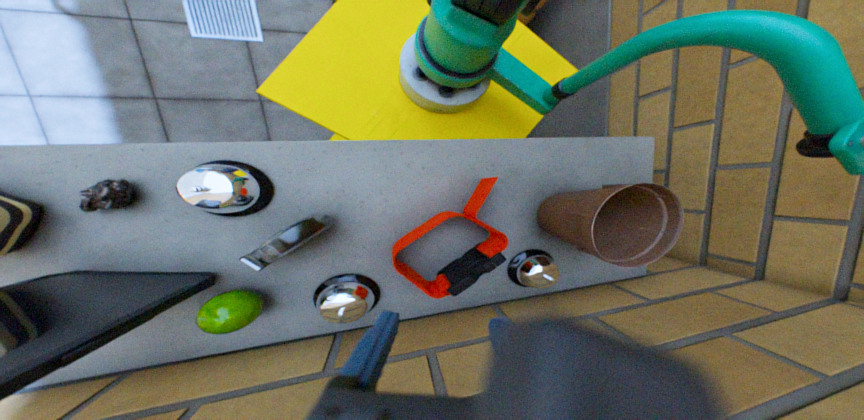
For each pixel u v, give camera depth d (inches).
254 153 10.31
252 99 31.69
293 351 11.29
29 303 7.15
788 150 13.94
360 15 13.65
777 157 14.44
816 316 11.62
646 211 11.77
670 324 11.65
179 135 30.49
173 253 10.20
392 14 14.02
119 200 8.90
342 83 13.98
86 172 9.12
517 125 17.01
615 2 22.26
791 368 8.76
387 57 14.33
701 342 10.34
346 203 11.54
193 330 10.86
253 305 9.84
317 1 31.65
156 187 9.70
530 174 13.65
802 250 13.97
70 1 26.34
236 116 31.59
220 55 30.16
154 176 9.63
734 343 10.17
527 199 13.87
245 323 9.54
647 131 21.17
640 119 21.58
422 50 11.09
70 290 8.06
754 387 8.08
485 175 13.01
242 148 10.18
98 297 7.81
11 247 8.63
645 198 11.35
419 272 13.01
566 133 30.34
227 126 31.53
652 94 20.46
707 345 10.14
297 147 10.66
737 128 15.82
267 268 11.17
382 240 12.24
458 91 13.91
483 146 12.71
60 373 9.94
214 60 30.10
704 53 16.83
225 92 30.89
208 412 8.34
